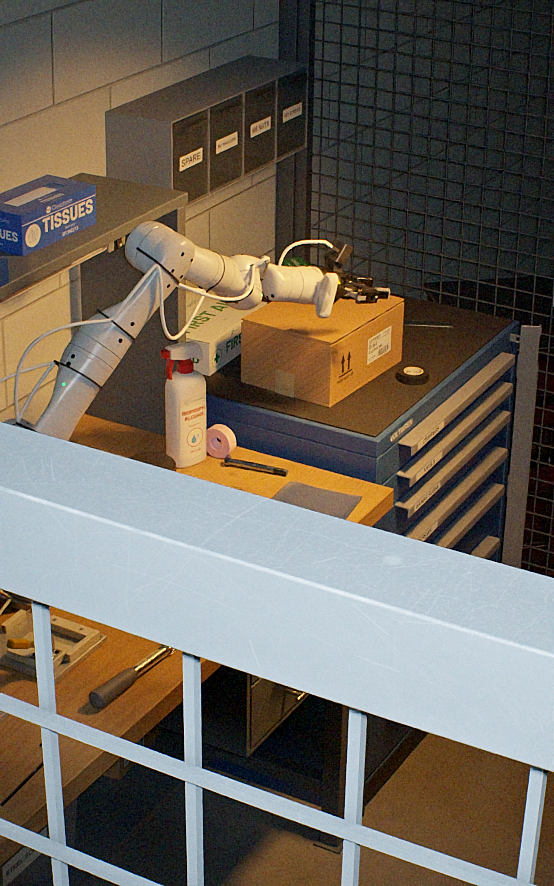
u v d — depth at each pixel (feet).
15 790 8.603
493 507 14.117
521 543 14.474
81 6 11.474
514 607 1.304
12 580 1.499
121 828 11.975
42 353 12.092
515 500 14.295
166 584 1.408
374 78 15.700
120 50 12.018
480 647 1.275
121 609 1.446
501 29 18.125
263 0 13.594
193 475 11.751
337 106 15.180
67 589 1.469
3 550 1.490
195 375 11.616
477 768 13.734
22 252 10.373
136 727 9.213
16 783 8.682
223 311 12.946
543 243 20.861
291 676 1.380
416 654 1.308
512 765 13.771
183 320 11.867
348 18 14.961
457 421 12.859
